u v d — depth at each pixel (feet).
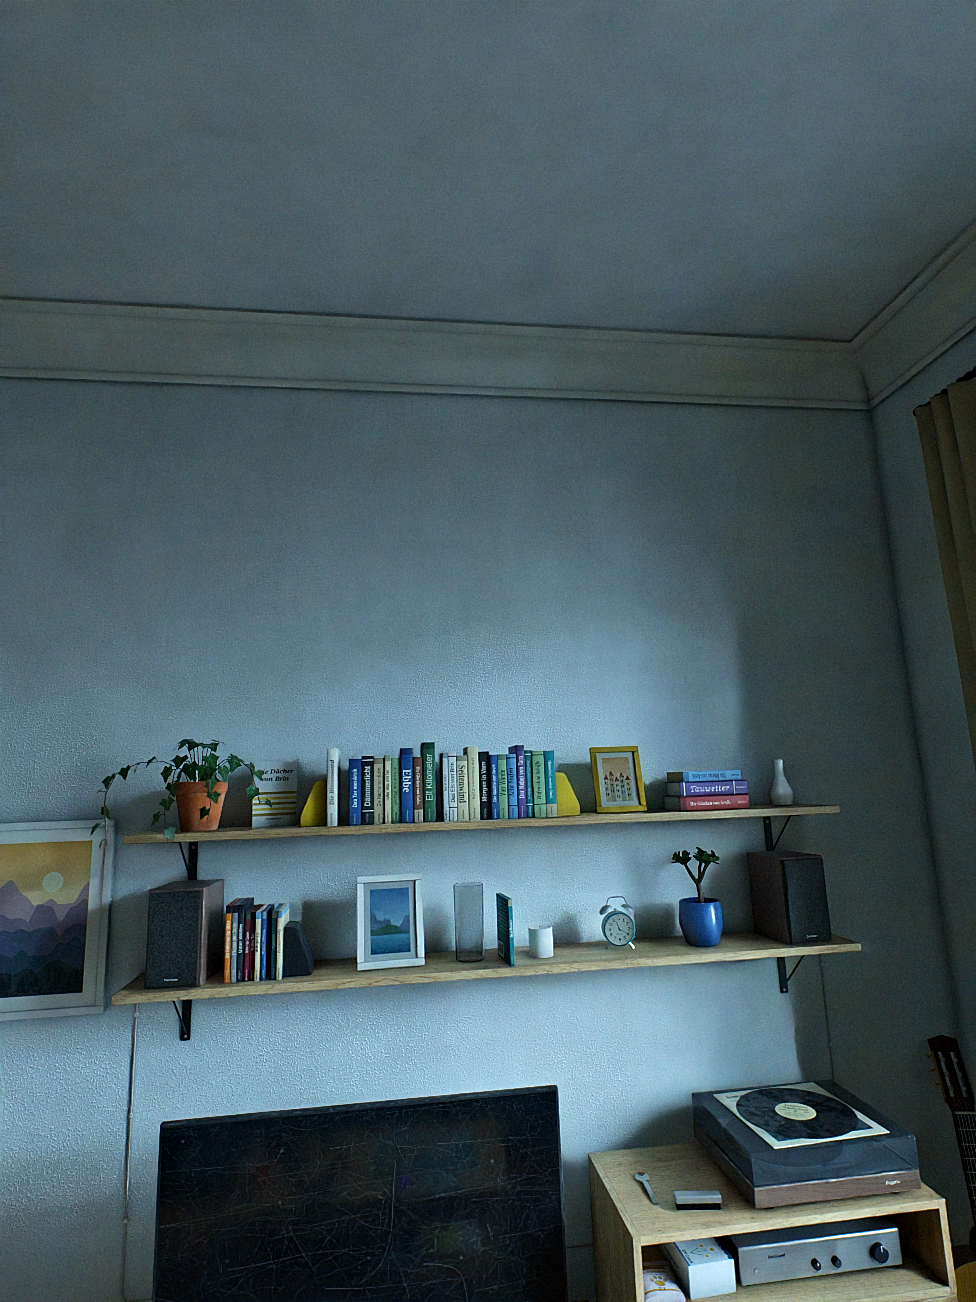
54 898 6.622
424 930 7.044
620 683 7.777
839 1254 5.819
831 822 7.796
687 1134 7.011
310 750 7.222
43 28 4.615
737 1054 7.213
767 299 7.516
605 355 8.233
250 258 6.680
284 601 7.467
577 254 6.774
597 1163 6.482
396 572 7.681
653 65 4.994
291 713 7.265
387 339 7.835
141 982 6.270
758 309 7.674
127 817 6.884
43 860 6.668
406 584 7.671
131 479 7.495
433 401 8.108
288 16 4.594
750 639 8.072
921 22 4.767
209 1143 5.652
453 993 6.972
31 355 7.510
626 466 8.272
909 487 8.198
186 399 7.734
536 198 6.104
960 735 7.492
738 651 8.026
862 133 5.587
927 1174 7.237
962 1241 7.161
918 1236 5.985
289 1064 6.671
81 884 6.672
